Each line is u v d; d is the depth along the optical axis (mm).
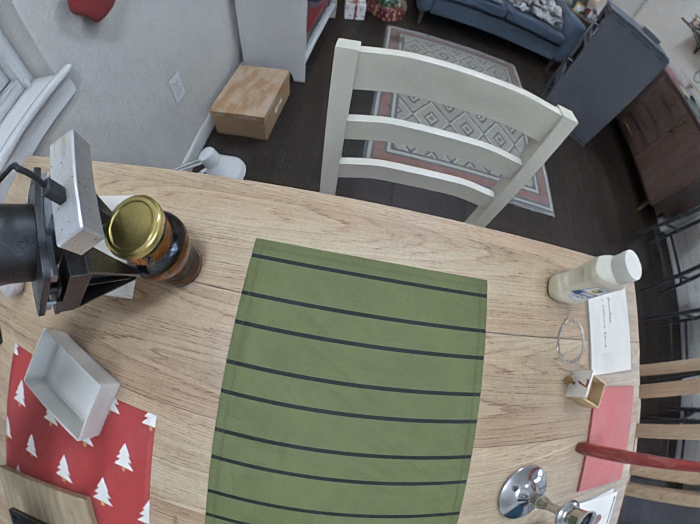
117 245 217
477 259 406
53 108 411
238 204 386
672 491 301
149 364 297
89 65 477
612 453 249
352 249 386
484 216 650
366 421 312
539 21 1616
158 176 385
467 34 2019
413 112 1512
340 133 492
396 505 275
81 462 224
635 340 398
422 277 384
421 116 1510
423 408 324
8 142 312
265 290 351
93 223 141
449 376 342
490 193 598
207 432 281
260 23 1144
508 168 519
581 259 437
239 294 345
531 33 1727
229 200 387
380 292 369
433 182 606
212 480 258
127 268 225
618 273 283
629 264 272
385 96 1531
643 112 1456
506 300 390
